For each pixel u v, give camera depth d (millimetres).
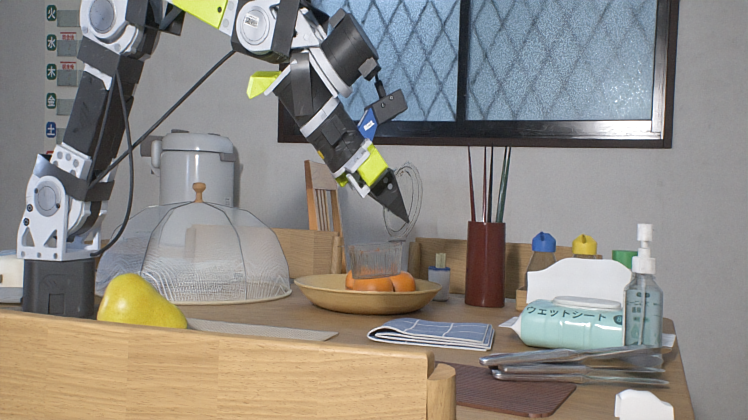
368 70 913
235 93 2671
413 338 974
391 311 1178
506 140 2359
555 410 697
